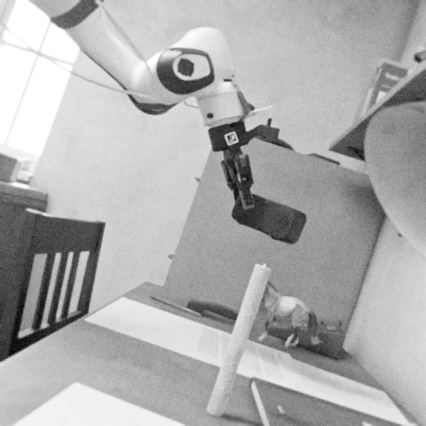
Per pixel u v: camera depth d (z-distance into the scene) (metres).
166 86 0.809
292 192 1.554
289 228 0.836
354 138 1.259
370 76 1.397
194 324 1.078
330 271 1.536
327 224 1.545
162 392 0.607
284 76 2.089
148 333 0.869
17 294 0.881
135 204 2.075
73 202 2.083
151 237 2.065
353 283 1.532
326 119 2.073
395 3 2.095
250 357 0.943
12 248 1.916
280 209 0.856
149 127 2.093
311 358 1.134
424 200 0.425
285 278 1.539
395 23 2.089
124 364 0.664
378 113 0.367
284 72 2.090
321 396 0.831
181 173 2.077
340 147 1.397
